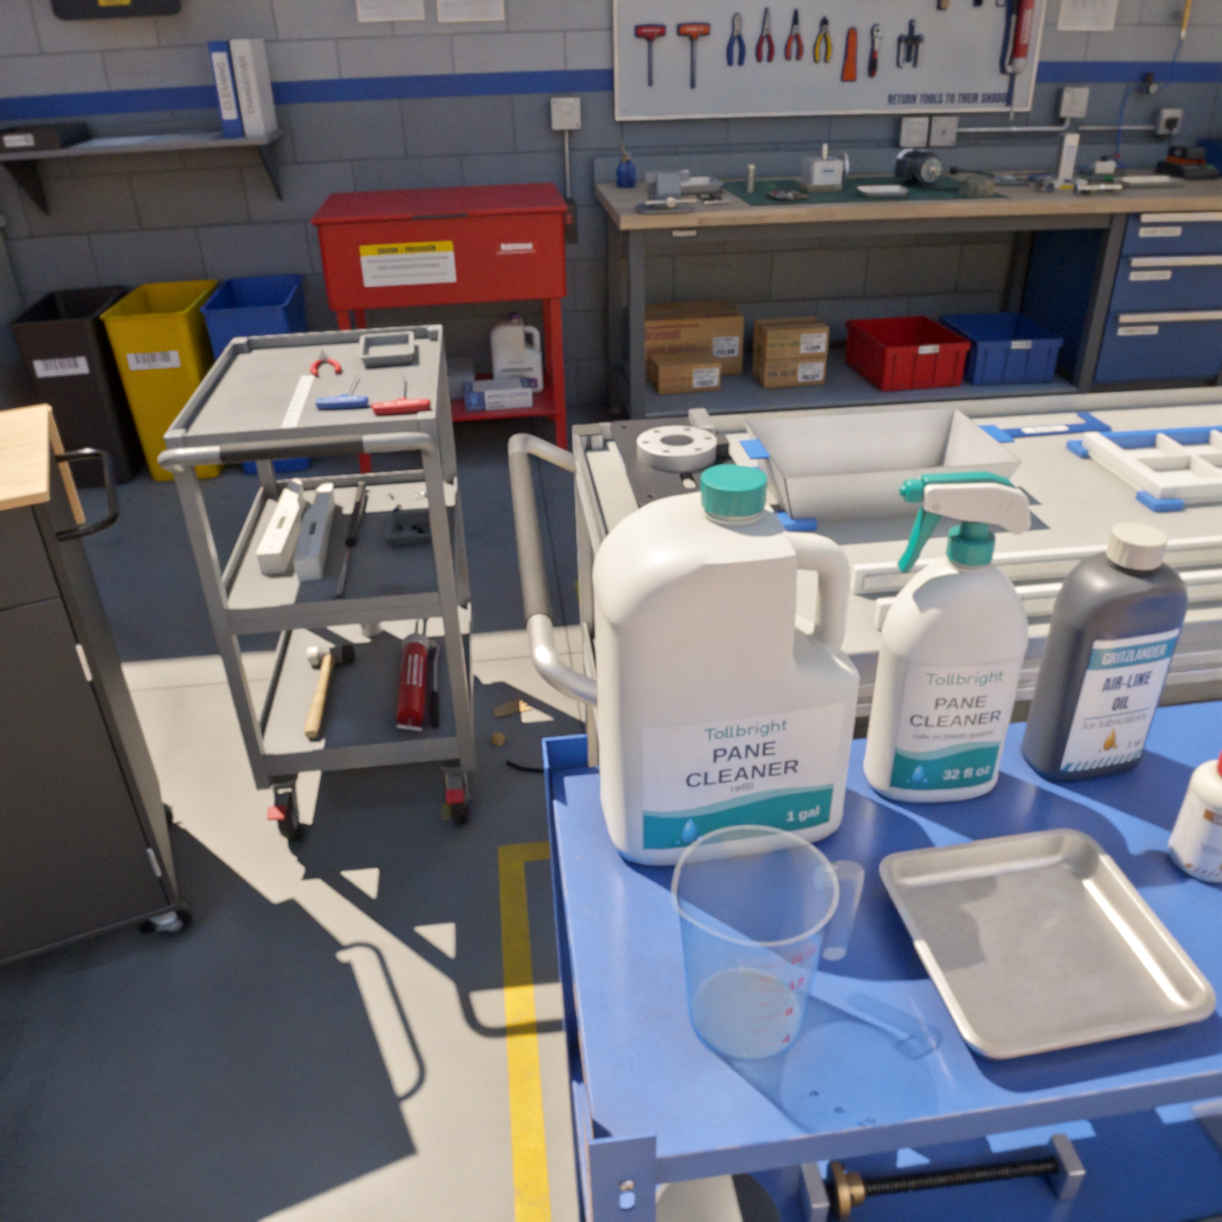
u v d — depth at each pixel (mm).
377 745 1981
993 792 822
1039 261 4032
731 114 3767
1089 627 753
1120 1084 593
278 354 2088
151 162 3620
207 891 1952
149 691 2544
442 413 2224
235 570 1970
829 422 1370
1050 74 3846
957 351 3709
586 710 1723
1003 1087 595
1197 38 3838
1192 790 717
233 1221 1401
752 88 3733
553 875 878
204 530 1709
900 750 787
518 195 3474
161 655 2688
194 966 1794
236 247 3806
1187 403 1605
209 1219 1403
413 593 1824
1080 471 1380
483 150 3745
